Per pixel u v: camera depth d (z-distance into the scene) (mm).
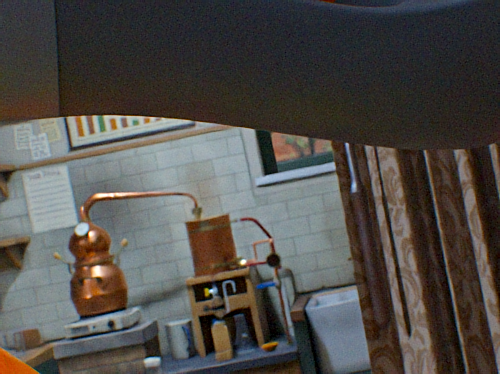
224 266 4843
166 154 5169
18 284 5226
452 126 534
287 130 541
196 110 533
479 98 520
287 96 514
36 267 5219
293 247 5127
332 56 501
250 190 5141
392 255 1933
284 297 5007
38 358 4785
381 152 1897
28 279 5222
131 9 497
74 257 4843
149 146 5175
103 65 513
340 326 4561
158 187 5173
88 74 516
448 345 1967
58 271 5211
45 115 544
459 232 1898
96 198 4859
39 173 5211
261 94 515
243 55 504
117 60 511
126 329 4718
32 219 5215
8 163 5235
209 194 5155
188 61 508
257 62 505
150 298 5179
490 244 1962
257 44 501
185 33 501
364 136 538
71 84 520
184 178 5163
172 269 5170
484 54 506
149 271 5179
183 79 515
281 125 534
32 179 5214
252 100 519
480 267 1871
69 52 506
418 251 1880
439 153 1902
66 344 4691
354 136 539
